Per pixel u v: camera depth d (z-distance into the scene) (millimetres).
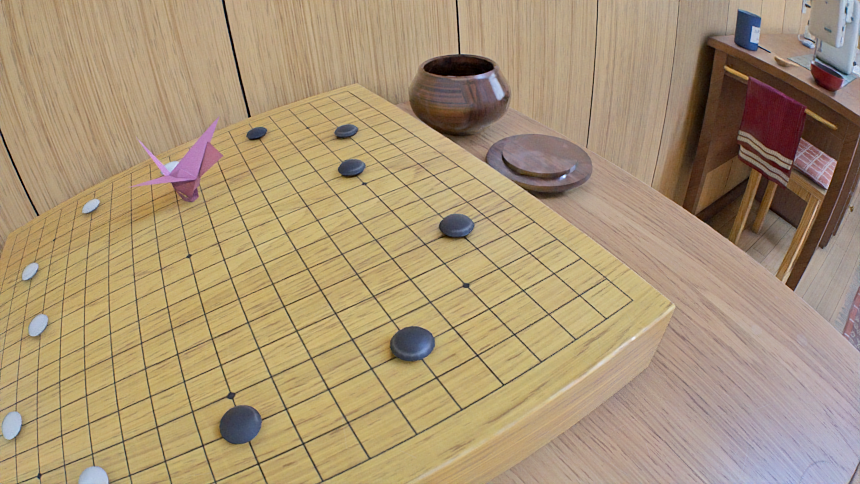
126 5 380
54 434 201
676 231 391
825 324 284
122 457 195
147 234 343
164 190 394
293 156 411
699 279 344
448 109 498
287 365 240
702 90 1072
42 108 383
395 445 202
